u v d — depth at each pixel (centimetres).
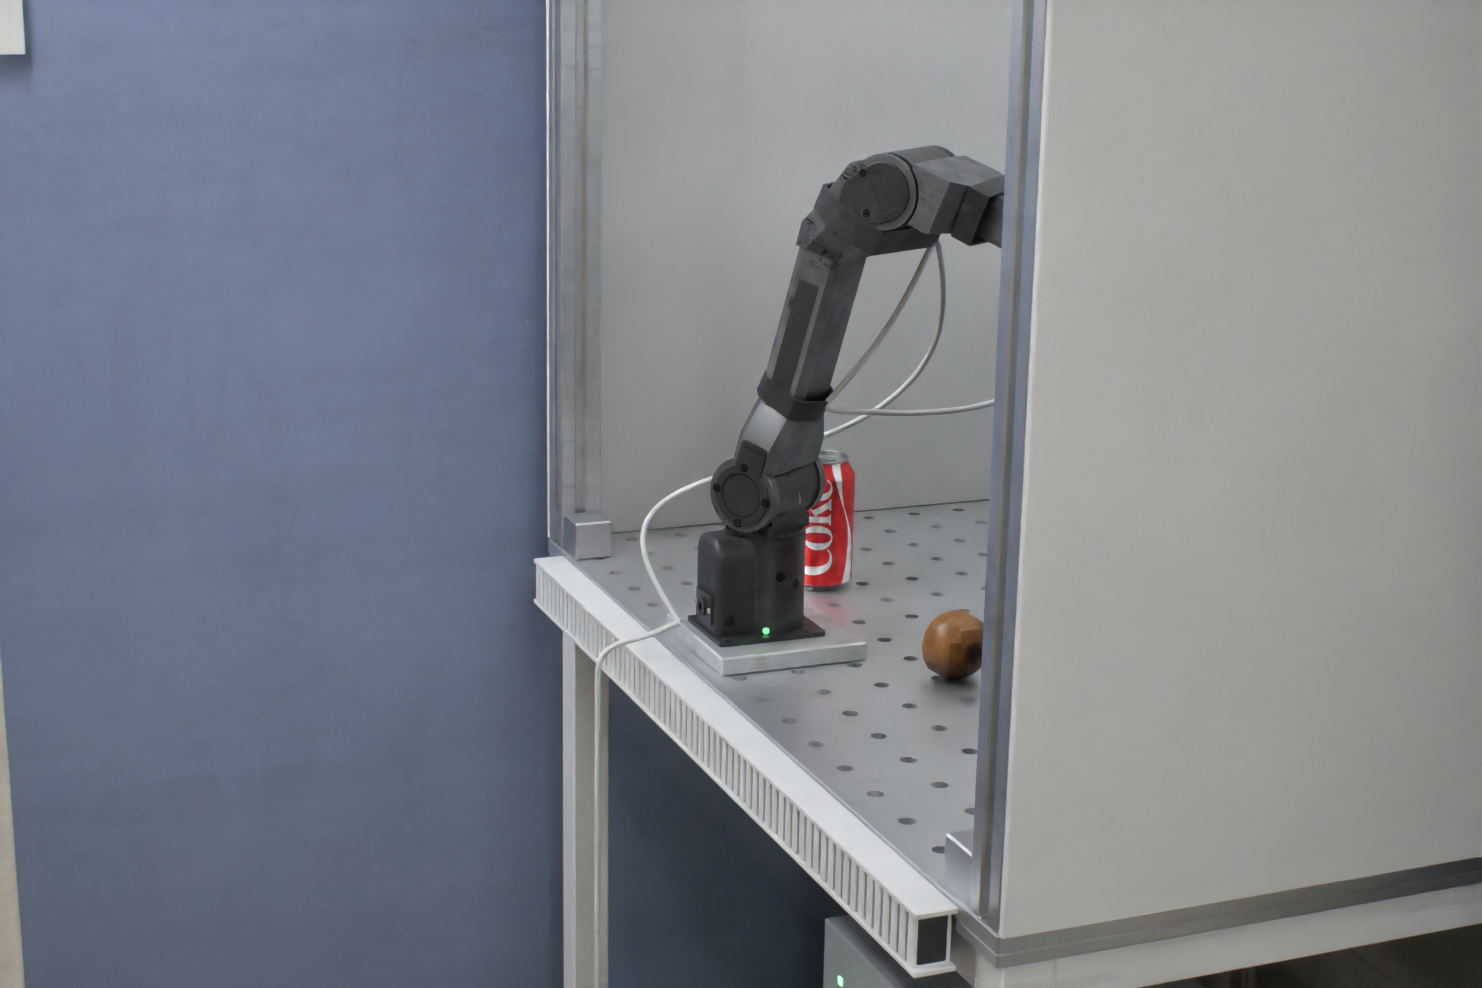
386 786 231.5
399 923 235.8
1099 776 137.3
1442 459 141.2
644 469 223.5
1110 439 131.7
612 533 223.9
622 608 201.5
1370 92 132.6
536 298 224.1
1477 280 138.8
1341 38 130.9
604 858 227.2
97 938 225.0
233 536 219.7
